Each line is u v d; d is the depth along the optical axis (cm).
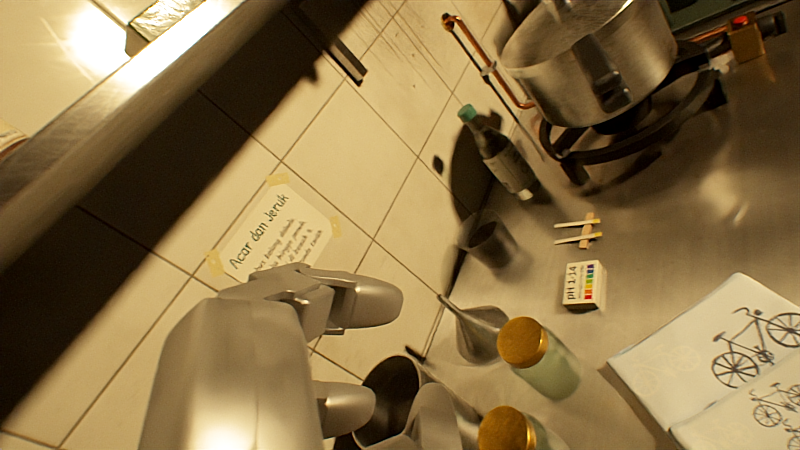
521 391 53.0
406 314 69.0
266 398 8.7
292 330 11.3
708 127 59.6
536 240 68.9
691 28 76.9
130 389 42.8
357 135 67.6
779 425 33.7
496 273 70.4
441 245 77.1
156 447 7.7
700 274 47.1
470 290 72.1
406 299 69.5
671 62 57.1
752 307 40.7
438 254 76.3
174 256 47.3
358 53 70.3
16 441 36.8
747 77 60.6
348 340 60.9
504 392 54.6
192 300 47.8
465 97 88.8
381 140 70.9
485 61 91.1
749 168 51.3
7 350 37.2
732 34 60.6
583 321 53.4
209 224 50.3
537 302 60.4
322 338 58.2
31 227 31.0
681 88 68.5
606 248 58.2
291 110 60.1
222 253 50.6
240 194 53.3
